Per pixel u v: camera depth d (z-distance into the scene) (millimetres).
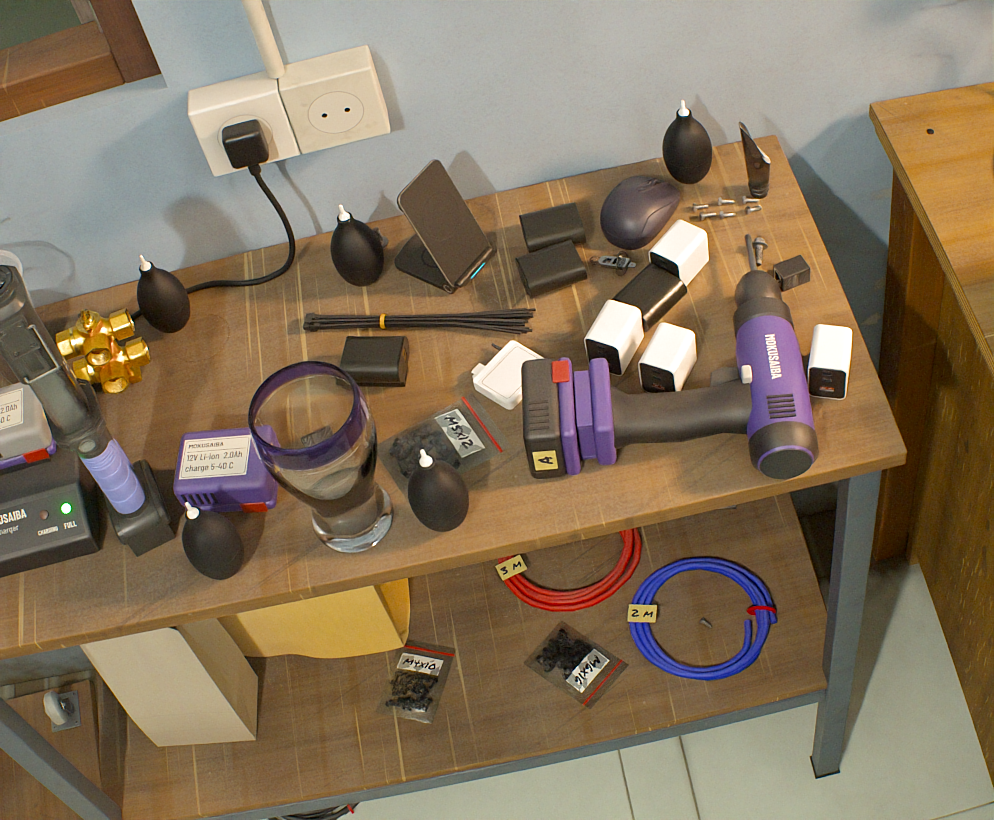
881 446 1223
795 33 1368
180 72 1292
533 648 1733
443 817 1945
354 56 1294
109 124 1326
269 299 1437
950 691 1924
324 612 1675
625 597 1753
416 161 1437
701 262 1357
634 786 1927
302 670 1764
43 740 1500
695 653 1693
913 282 1548
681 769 1930
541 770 1964
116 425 1376
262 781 1684
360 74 1286
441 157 1438
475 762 1658
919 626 1990
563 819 1916
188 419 1365
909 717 1913
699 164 1392
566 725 1667
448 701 1710
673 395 1232
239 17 1253
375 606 1677
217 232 1470
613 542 1800
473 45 1326
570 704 1682
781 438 1178
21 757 1471
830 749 1808
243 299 1443
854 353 1285
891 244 1577
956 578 1783
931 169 1372
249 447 1259
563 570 1789
